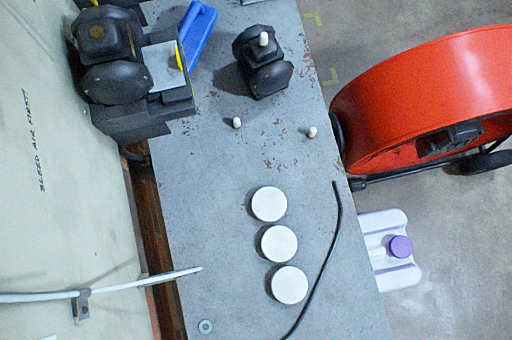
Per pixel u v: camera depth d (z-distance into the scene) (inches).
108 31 21.74
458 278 67.21
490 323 65.95
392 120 45.42
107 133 27.46
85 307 16.90
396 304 66.43
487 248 68.10
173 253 34.43
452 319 66.04
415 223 68.81
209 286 33.95
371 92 47.14
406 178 70.20
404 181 70.11
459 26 75.41
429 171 70.44
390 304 66.43
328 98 72.78
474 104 41.81
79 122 23.24
